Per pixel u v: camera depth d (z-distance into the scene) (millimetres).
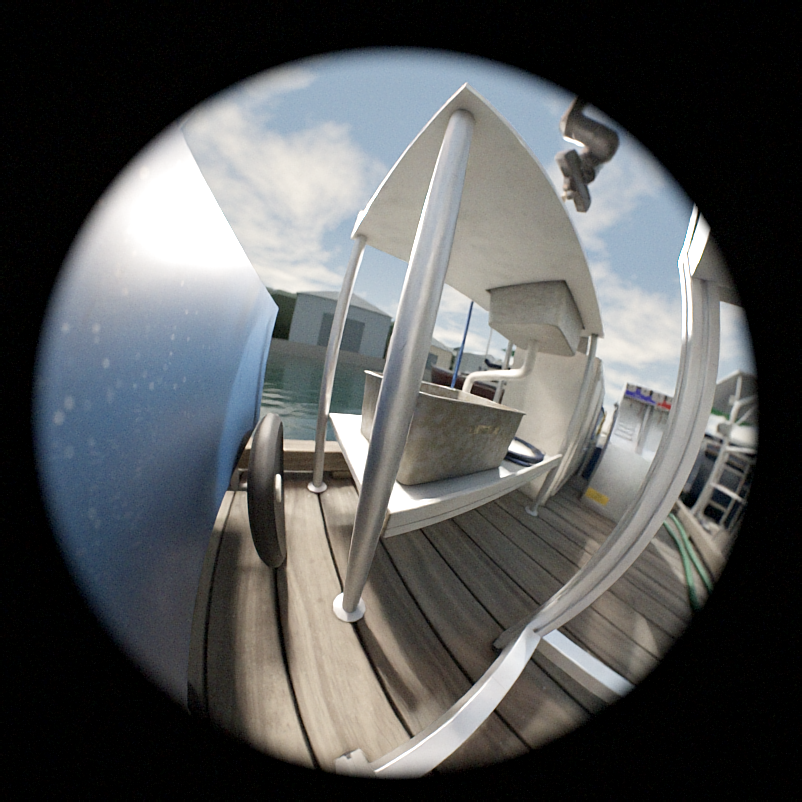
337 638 200
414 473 297
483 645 199
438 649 199
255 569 277
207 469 136
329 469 682
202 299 85
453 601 312
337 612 248
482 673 140
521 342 661
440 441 295
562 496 866
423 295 127
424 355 145
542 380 821
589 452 1137
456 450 325
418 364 144
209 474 140
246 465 526
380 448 158
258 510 207
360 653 180
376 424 159
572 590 132
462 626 248
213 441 152
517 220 228
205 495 126
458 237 351
